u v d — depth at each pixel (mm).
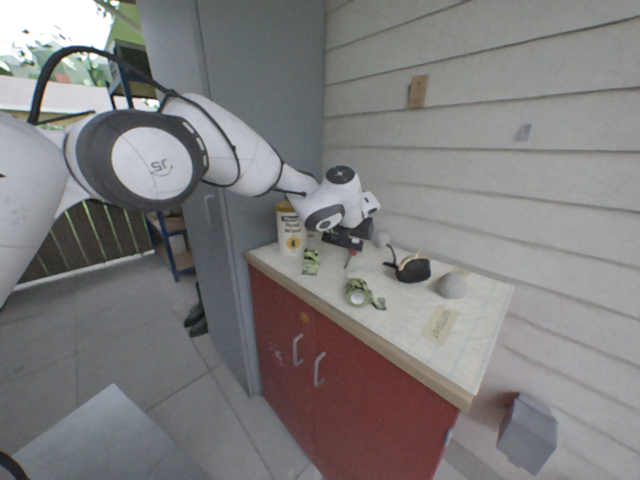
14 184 194
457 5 592
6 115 200
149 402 1204
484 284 656
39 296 2020
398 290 627
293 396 881
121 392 541
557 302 603
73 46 252
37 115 259
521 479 791
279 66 778
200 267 1183
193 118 292
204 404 1196
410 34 681
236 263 877
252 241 900
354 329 507
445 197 729
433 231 783
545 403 683
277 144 857
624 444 584
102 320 1754
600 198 502
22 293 2059
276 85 789
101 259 2492
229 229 823
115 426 476
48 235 2167
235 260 870
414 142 746
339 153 980
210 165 327
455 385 383
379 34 744
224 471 953
